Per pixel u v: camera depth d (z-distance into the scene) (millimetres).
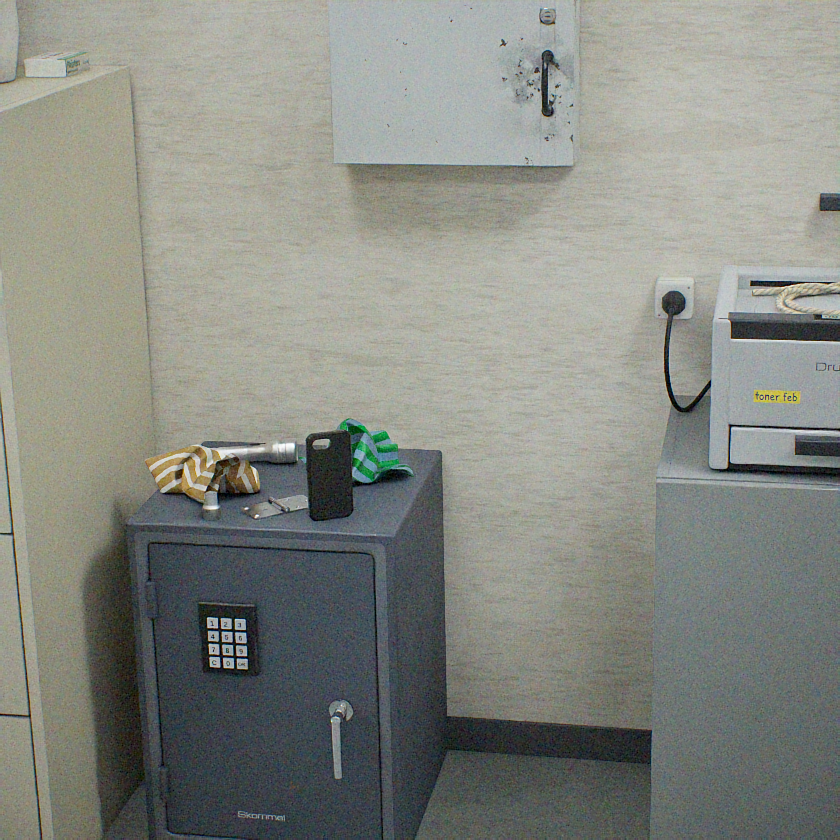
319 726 3119
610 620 3449
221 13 3240
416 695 3227
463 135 3134
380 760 3123
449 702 3565
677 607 2908
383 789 3130
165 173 3349
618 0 3105
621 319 3271
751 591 2876
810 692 2909
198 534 3050
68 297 3042
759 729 2944
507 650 3508
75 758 3151
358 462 3209
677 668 2939
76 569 3122
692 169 3167
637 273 3240
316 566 3029
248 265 3372
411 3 3083
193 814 3219
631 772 3485
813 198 3144
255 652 3089
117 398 3287
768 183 3150
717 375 2825
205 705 3148
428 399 3385
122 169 3271
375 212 3296
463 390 3367
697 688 2943
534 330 3307
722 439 2854
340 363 3396
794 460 2841
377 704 3086
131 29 3279
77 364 3092
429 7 3080
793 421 2825
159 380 3475
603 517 3390
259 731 3144
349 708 3091
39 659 2977
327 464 3026
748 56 3093
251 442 3458
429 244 3295
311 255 3343
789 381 2807
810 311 2923
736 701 2937
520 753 3559
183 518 3079
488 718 3559
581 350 3302
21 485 2881
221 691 3134
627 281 3248
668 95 3137
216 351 3435
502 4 3055
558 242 3250
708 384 3228
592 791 3419
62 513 3051
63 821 3107
